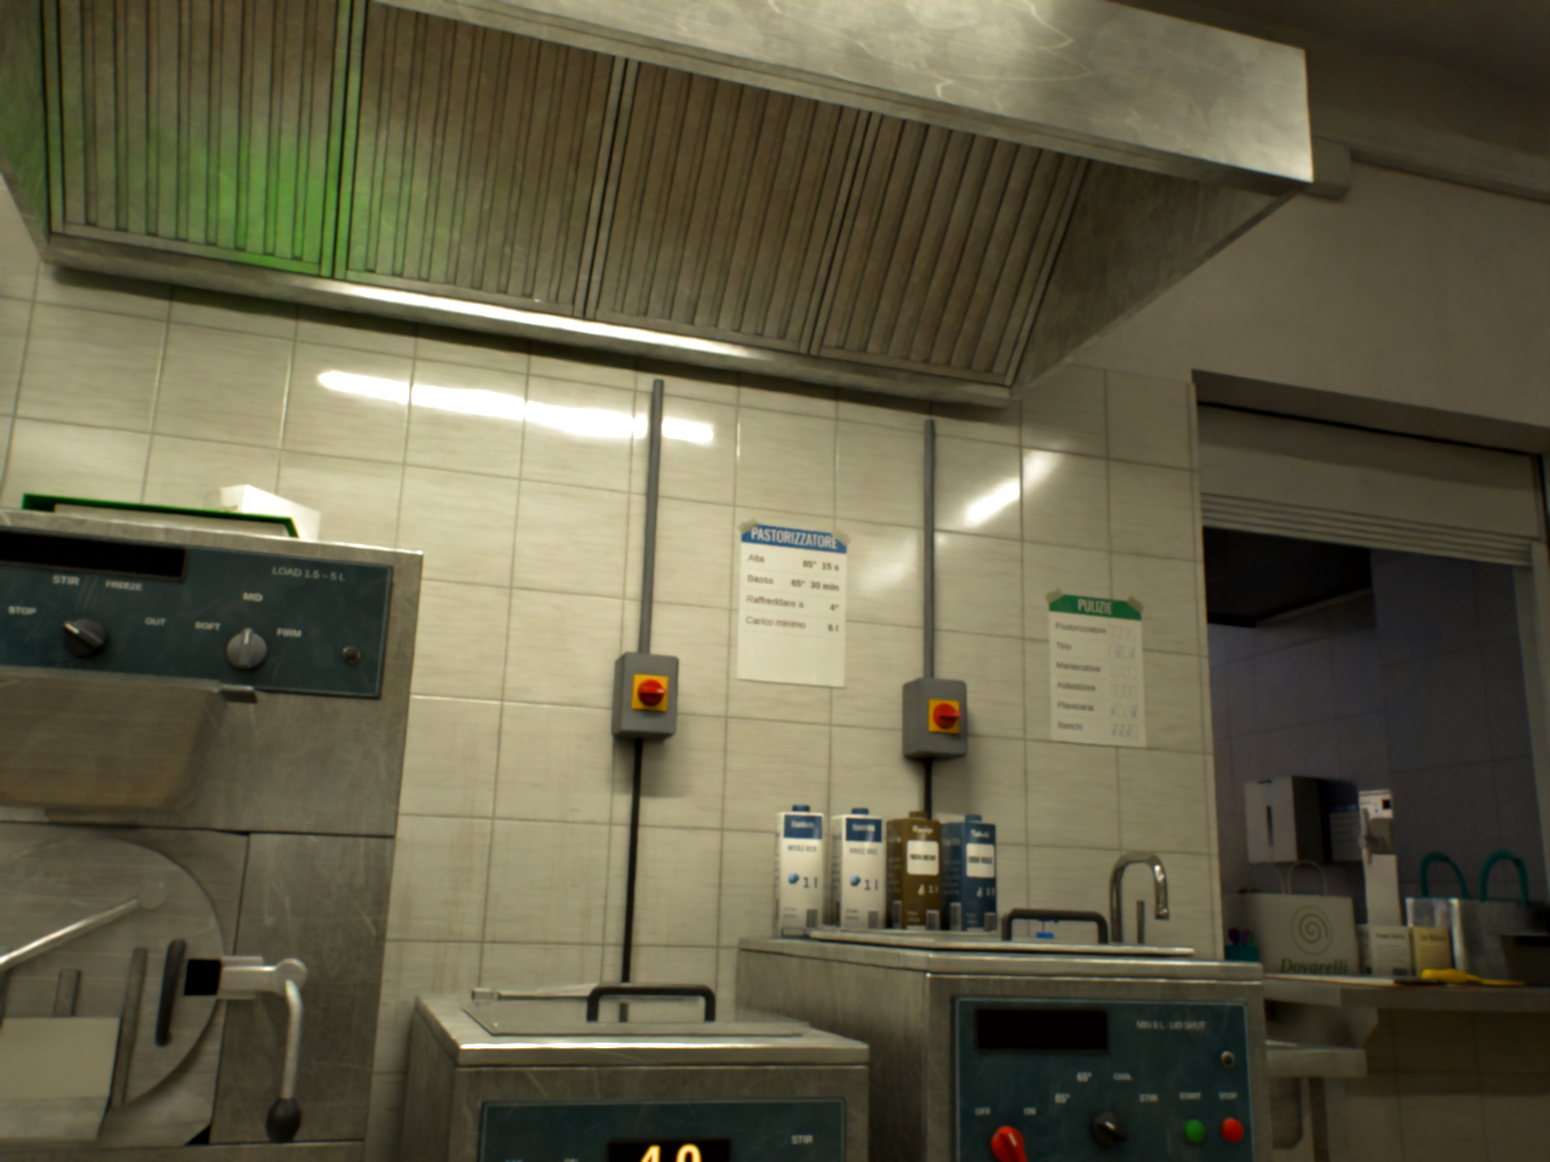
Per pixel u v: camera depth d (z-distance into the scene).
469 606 2.307
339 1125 1.336
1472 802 3.469
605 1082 1.421
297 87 2.102
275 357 2.301
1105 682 2.654
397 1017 2.131
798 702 2.451
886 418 2.638
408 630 1.461
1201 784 2.672
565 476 2.411
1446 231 3.224
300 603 1.427
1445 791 3.557
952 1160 1.516
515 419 2.406
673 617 2.414
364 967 1.374
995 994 1.575
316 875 1.380
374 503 2.297
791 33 1.640
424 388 2.368
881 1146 1.632
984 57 1.721
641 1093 1.430
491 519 2.353
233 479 2.235
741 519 2.497
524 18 1.554
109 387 2.208
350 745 1.417
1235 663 5.338
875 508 2.587
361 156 2.172
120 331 2.233
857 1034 1.741
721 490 2.497
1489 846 3.406
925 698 2.441
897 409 2.650
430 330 2.394
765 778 2.401
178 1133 1.287
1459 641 3.561
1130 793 2.619
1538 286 3.275
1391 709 3.768
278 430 2.275
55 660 1.345
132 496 2.182
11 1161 1.249
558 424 2.429
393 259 2.267
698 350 2.448
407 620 1.463
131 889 1.290
